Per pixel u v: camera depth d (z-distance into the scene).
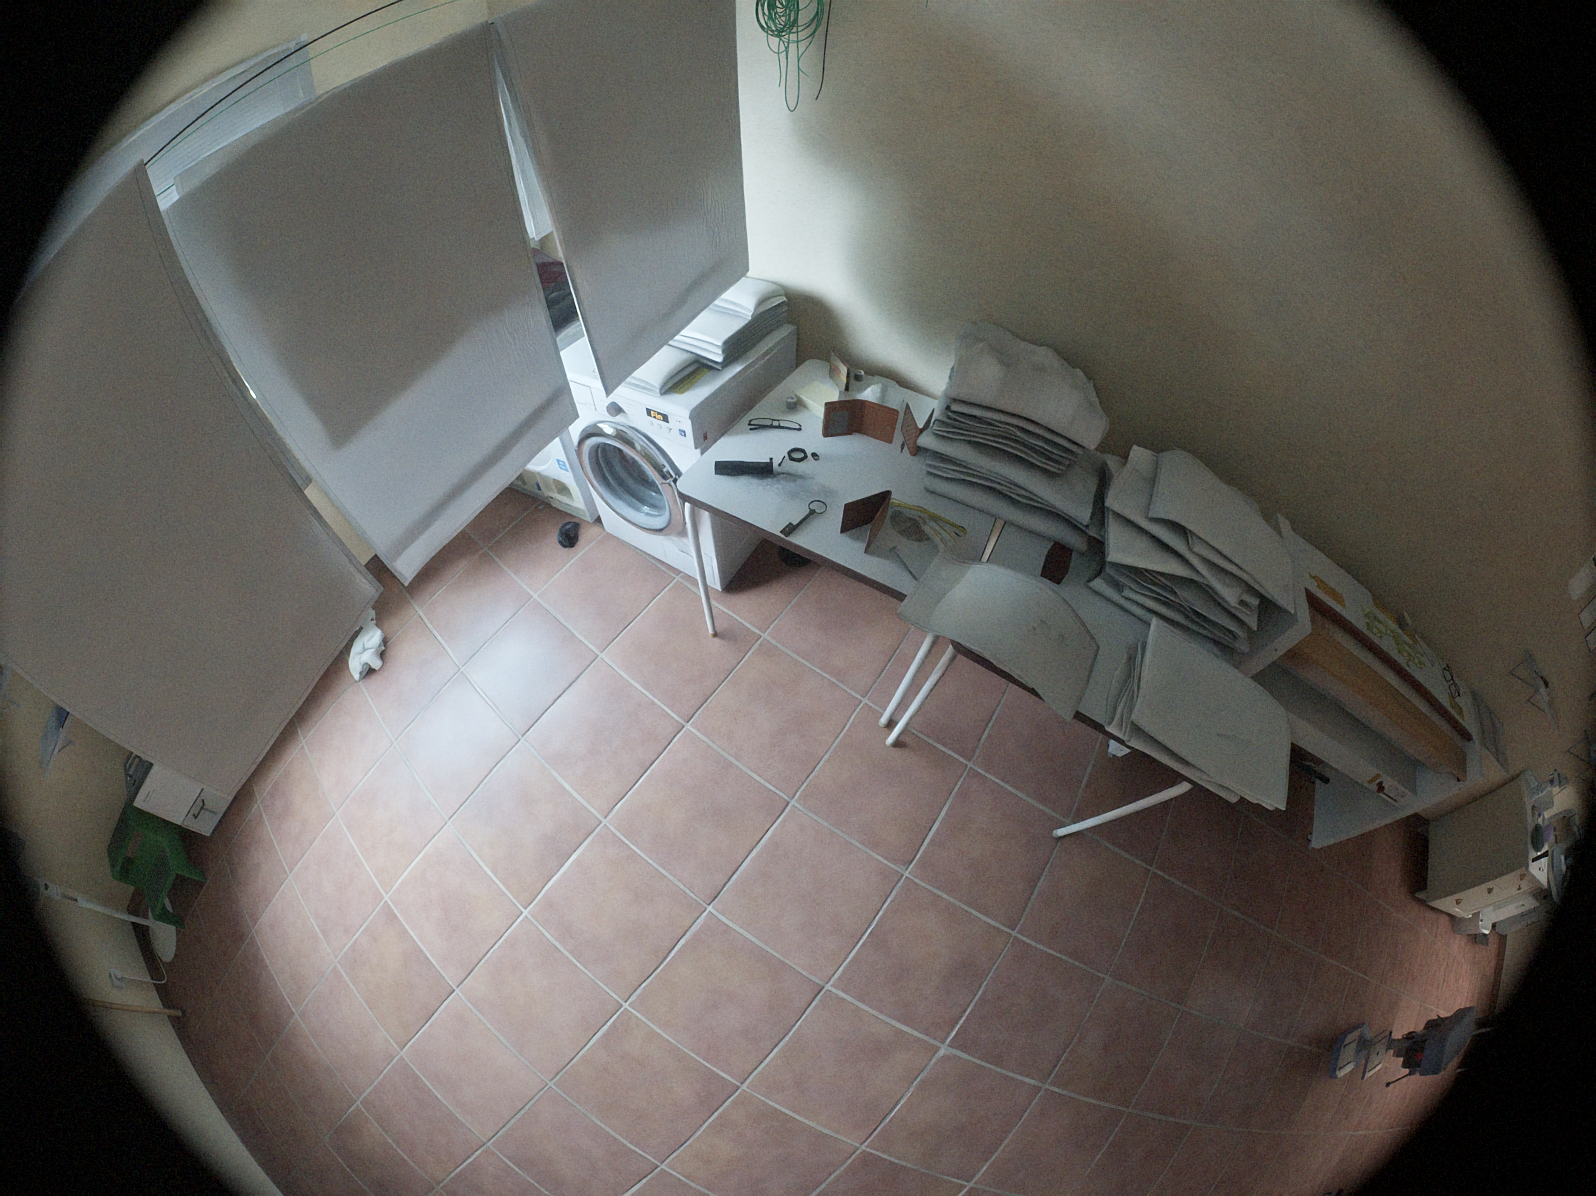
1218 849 1.272
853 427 1.282
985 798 1.459
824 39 0.719
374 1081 0.664
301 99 0.468
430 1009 0.912
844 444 1.267
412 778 1.371
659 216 0.848
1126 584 0.937
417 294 0.568
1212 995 0.938
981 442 1.090
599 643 1.735
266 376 0.411
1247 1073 0.673
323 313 0.446
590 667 1.682
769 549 2.002
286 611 0.513
